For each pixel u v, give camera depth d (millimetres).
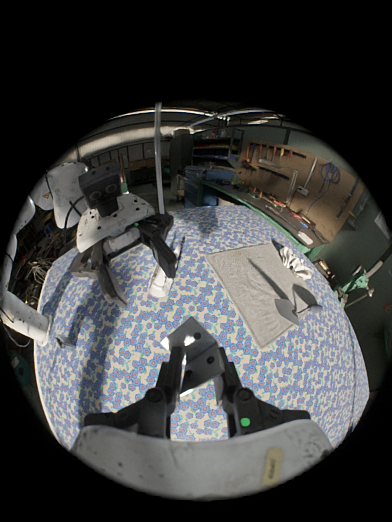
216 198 1709
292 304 330
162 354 254
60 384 157
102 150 1719
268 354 267
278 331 295
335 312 347
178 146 1423
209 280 358
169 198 2772
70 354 210
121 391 200
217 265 386
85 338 242
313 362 253
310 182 593
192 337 103
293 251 496
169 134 2459
